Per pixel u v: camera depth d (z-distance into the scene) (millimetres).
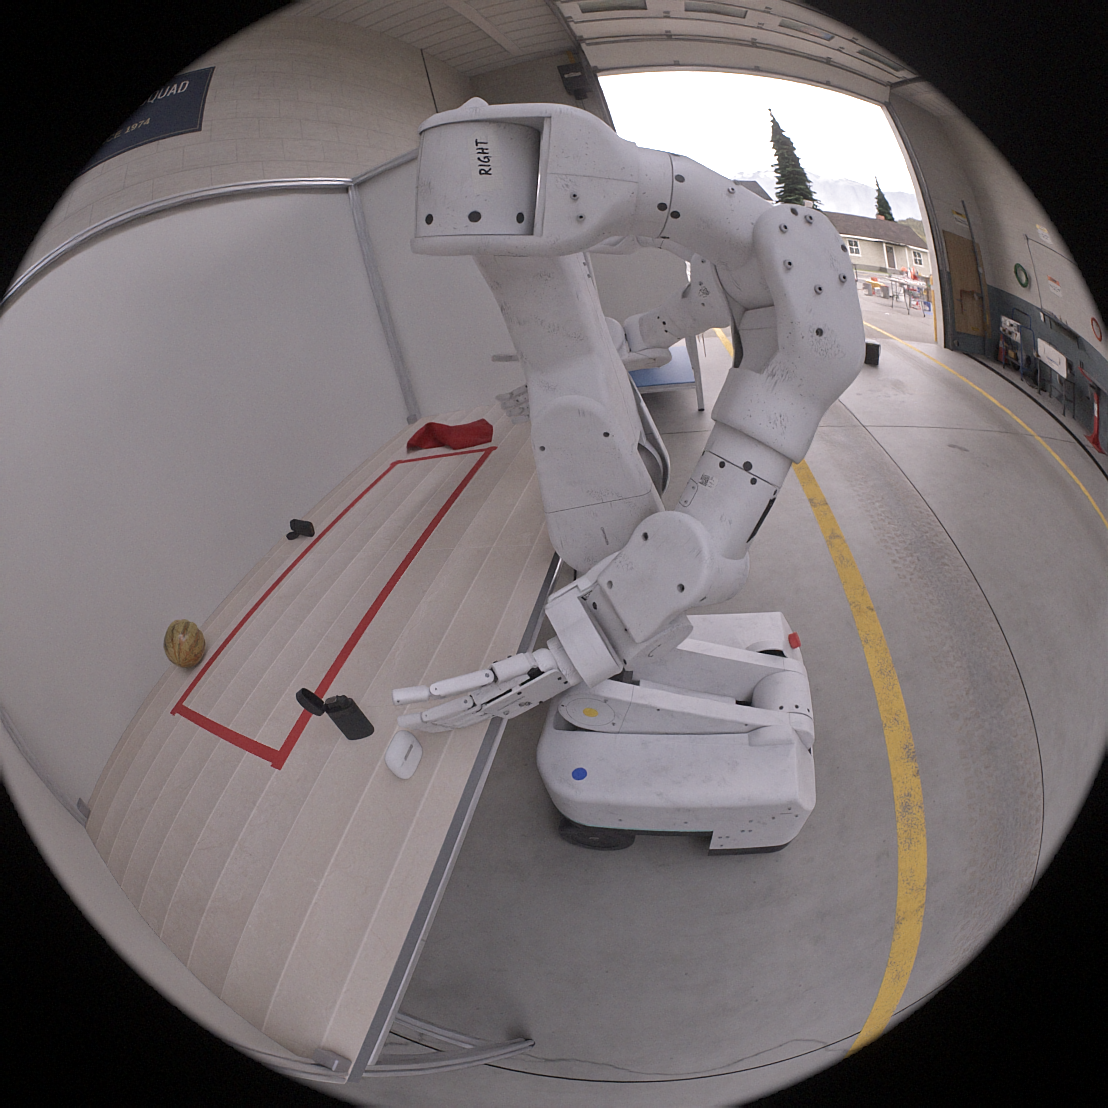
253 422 972
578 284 497
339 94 1723
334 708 478
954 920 347
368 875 349
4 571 275
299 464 1138
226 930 254
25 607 335
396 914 310
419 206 294
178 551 760
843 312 274
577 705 869
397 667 608
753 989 533
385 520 1004
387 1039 489
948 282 3638
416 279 1377
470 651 609
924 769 842
